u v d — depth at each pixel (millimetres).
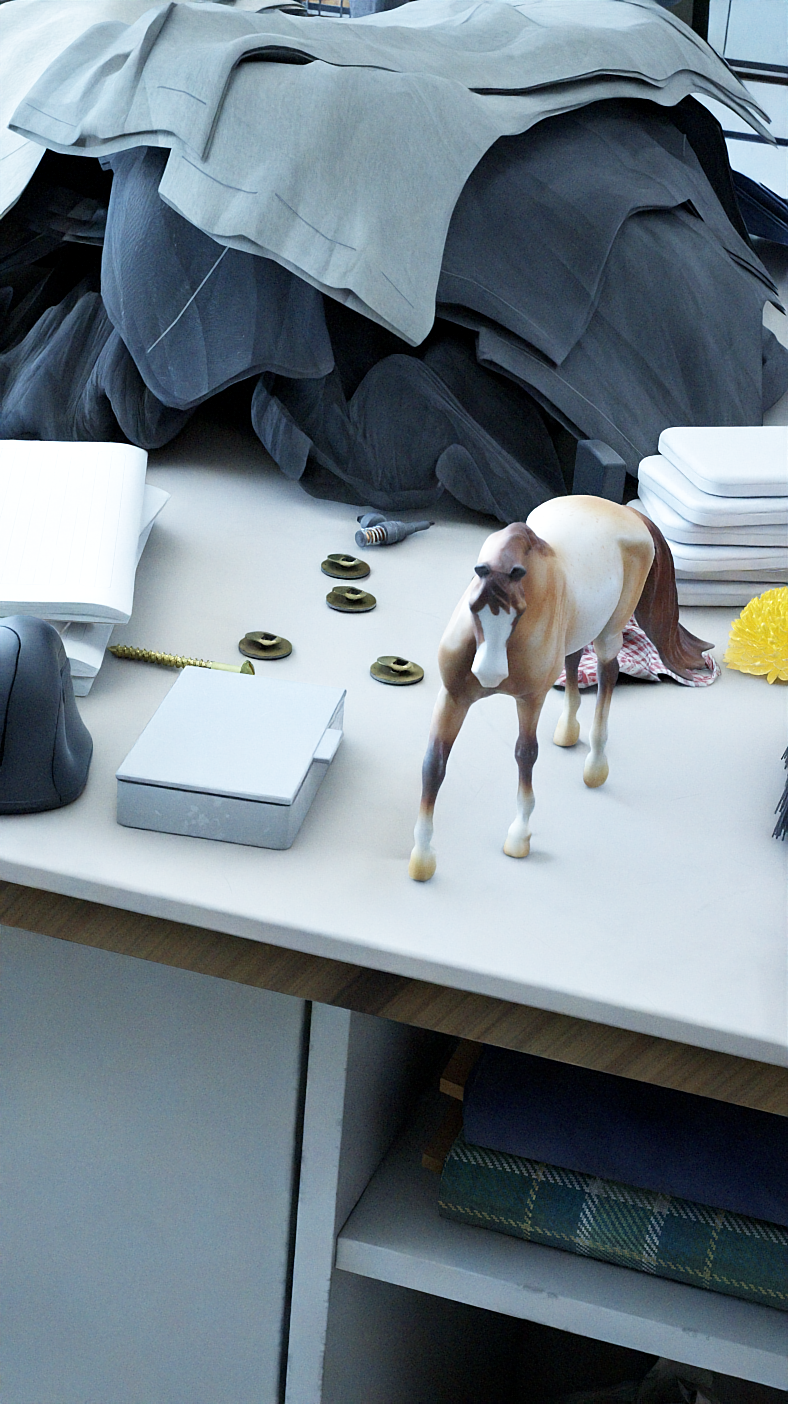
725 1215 1082
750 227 1833
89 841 974
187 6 1319
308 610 1198
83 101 1348
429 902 950
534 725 967
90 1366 1189
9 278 1676
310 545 1275
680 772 1068
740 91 1620
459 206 1371
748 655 1163
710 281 1454
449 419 1317
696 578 1237
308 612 1196
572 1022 919
